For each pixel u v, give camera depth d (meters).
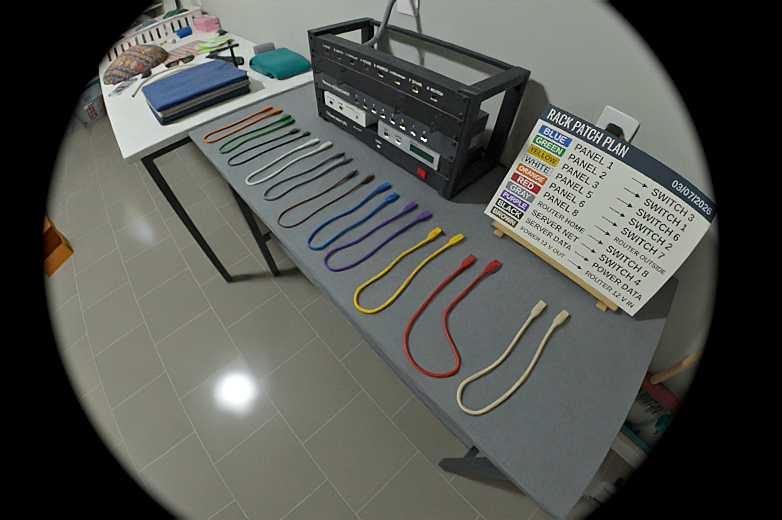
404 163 0.695
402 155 0.684
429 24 0.672
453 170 0.595
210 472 0.946
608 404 0.402
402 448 1.027
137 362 1.173
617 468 0.942
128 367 1.155
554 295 0.519
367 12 0.782
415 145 0.633
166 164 2.025
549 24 0.488
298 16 1.008
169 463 0.946
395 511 0.902
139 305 1.341
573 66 0.502
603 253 0.491
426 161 0.636
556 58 0.517
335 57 0.660
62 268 1.451
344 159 0.734
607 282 0.495
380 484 0.954
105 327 1.259
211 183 1.890
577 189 0.498
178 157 2.075
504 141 0.672
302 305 1.371
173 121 0.879
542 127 0.512
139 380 1.126
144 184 1.891
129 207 1.754
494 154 0.700
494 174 0.725
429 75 0.526
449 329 0.479
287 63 1.050
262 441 1.025
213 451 0.991
